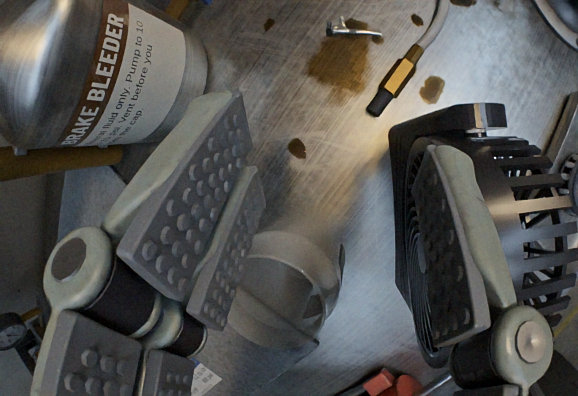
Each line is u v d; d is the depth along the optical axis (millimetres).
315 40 184
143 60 134
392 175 189
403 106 178
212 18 200
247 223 75
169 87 170
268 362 255
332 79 188
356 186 201
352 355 235
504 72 146
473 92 159
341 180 203
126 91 135
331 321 232
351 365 238
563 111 132
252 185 77
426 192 60
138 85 141
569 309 852
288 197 217
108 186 266
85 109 115
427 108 173
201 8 200
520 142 79
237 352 264
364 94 184
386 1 160
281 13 185
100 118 131
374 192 198
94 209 284
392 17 163
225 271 63
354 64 181
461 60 156
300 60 191
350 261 215
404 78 160
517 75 142
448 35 153
